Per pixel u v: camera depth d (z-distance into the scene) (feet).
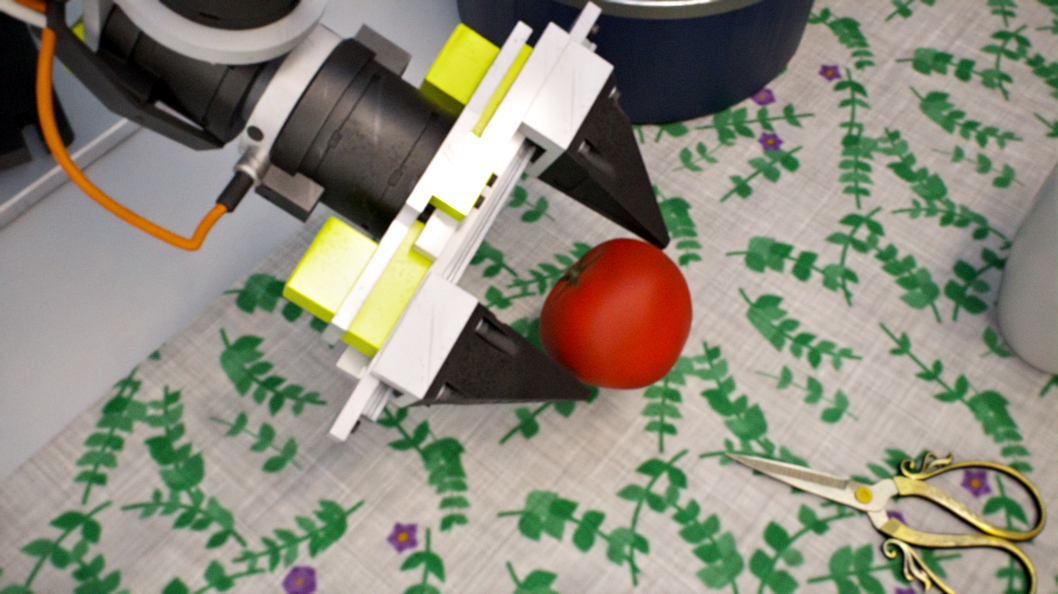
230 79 1.171
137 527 1.444
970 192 1.799
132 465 1.495
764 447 1.527
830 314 1.656
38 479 1.481
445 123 1.239
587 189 1.368
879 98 1.918
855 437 1.538
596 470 1.502
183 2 1.028
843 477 1.503
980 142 1.862
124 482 1.480
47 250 1.703
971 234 1.749
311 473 1.493
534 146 1.341
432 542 1.439
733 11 1.658
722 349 1.617
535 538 1.445
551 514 1.465
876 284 1.689
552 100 1.305
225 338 1.613
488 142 1.264
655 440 1.530
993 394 1.582
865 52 1.983
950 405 1.570
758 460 1.502
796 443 1.531
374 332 1.209
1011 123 1.889
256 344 1.608
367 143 1.196
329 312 1.163
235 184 1.186
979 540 1.432
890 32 2.015
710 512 1.470
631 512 1.468
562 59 1.320
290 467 1.497
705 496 1.483
